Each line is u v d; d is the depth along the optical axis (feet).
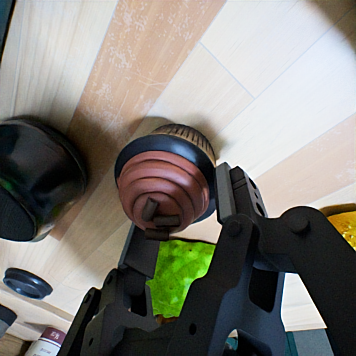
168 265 0.584
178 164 0.309
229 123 0.391
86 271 0.967
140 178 0.306
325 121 0.352
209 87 0.360
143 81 0.379
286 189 0.451
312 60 0.306
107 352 0.223
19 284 1.204
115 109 0.426
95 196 0.613
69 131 0.487
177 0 0.299
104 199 0.612
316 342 3.325
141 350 0.202
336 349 1.523
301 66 0.313
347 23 0.276
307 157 0.397
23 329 2.300
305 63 0.310
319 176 0.415
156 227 0.316
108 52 0.362
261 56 0.317
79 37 0.358
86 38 0.356
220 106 0.376
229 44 0.316
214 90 0.361
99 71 0.385
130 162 0.327
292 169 0.419
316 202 0.454
